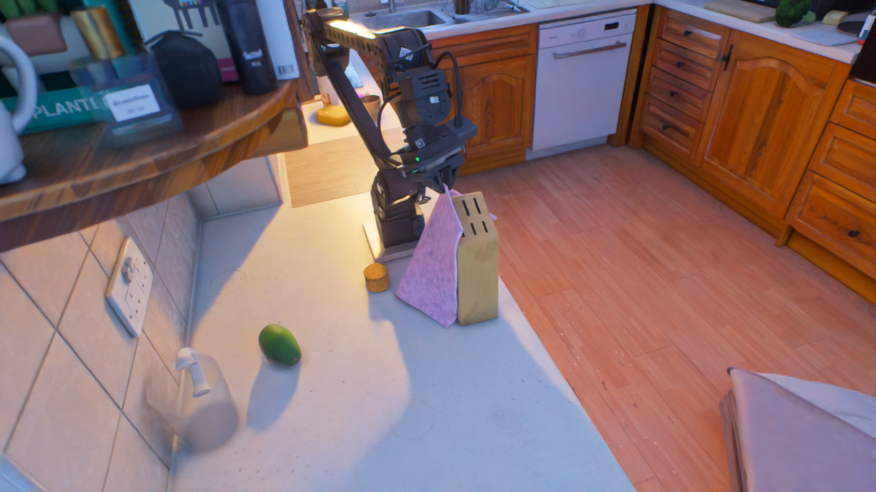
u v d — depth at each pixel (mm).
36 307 517
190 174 407
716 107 2516
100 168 360
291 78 490
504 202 2863
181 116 429
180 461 741
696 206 2704
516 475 689
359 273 1051
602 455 703
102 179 357
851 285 2140
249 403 813
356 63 2158
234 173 1208
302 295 1010
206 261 1121
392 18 2807
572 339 2036
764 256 2351
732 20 2287
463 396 795
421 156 786
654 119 2982
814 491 1277
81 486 516
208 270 1095
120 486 588
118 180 363
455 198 849
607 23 2745
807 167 2131
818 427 1396
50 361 515
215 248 1158
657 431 1696
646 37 3556
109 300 666
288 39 464
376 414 780
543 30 2657
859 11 2226
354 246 1127
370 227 1154
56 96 411
